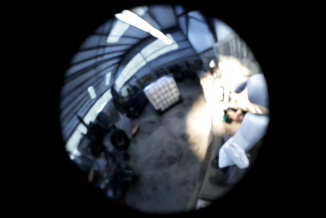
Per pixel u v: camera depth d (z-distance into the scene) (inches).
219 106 24.49
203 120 61.82
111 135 62.27
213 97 31.35
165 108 103.63
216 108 25.14
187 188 14.01
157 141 71.08
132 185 21.88
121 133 78.18
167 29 60.23
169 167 39.25
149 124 102.53
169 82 85.87
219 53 16.54
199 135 52.28
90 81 91.69
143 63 191.30
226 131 14.13
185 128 67.59
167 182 24.57
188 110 85.43
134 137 93.90
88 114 158.36
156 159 51.60
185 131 64.73
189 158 39.37
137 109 137.72
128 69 226.14
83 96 86.10
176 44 104.57
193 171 26.34
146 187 21.03
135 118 142.58
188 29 30.33
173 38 87.40
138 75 241.55
